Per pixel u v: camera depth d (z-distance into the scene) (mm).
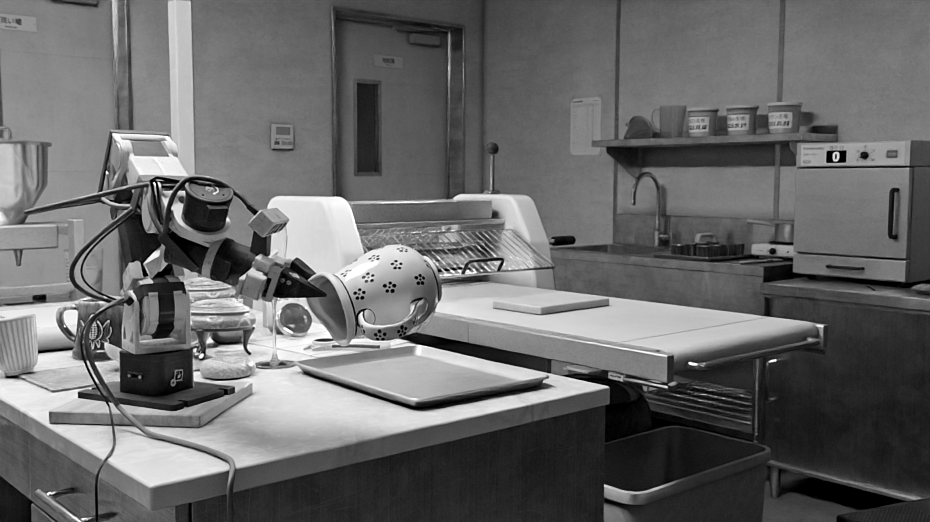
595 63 4928
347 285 1149
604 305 2219
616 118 4839
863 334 3224
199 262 1181
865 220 3370
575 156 5066
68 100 4171
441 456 1296
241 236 4620
